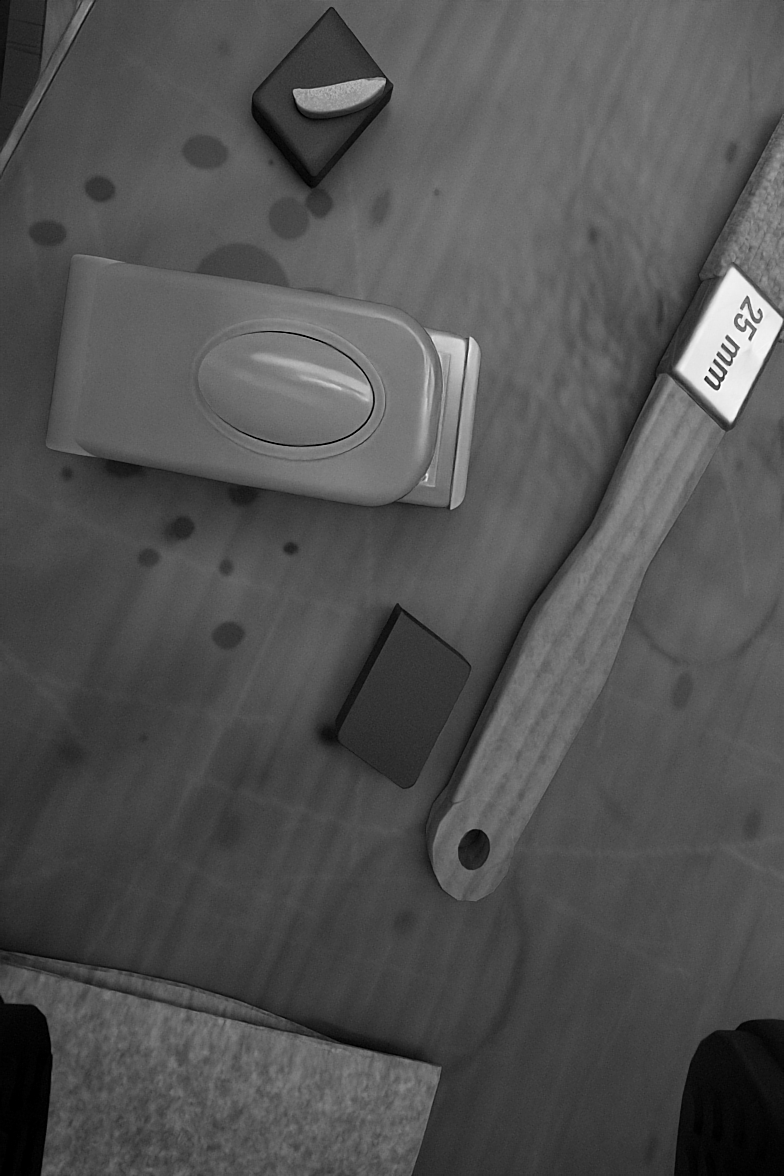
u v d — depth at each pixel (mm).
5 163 214
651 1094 262
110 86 220
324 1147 221
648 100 266
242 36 230
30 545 213
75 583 216
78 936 216
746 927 273
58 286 216
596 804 258
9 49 780
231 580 228
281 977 230
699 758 269
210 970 225
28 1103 69
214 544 226
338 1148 222
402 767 224
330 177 237
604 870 259
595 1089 257
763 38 279
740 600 274
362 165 239
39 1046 71
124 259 221
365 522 238
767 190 262
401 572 241
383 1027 238
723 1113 74
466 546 247
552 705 241
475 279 249
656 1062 263
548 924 253
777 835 277
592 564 245
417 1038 241
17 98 781
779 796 277
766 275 260
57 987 205
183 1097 211
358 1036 236
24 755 212
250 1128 215
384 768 223
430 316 245
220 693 226
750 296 257
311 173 224
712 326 254
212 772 226
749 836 274
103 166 219
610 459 261
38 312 215
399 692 224
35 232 214
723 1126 74
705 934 269
